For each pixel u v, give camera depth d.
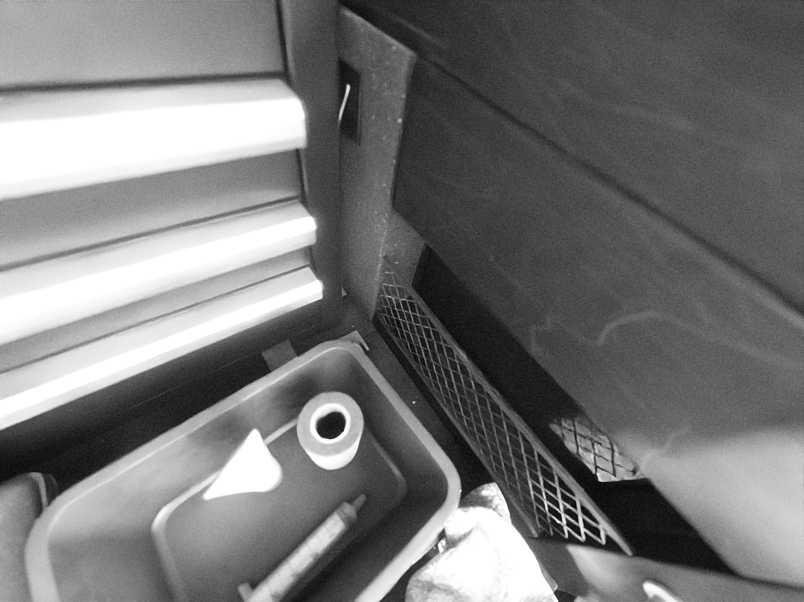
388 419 0.283
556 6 0.126
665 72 0.109
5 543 0.204
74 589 0.181
